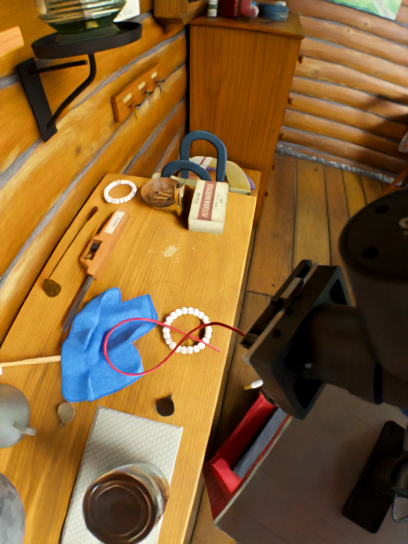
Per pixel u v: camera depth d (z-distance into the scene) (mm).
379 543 301
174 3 567
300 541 313
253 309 1436
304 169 2128
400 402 121
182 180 872
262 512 339
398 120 1681
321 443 395
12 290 430
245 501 348
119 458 326
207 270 497
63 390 369
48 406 356
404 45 1245
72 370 382
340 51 1422
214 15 870
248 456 853
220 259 511
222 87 1044
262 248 1654
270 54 881
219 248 525
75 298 455
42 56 240
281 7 888
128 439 341
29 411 347
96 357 399
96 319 421
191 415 367
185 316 448
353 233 101
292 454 387
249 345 270
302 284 199
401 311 77
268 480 365
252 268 1573
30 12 271
